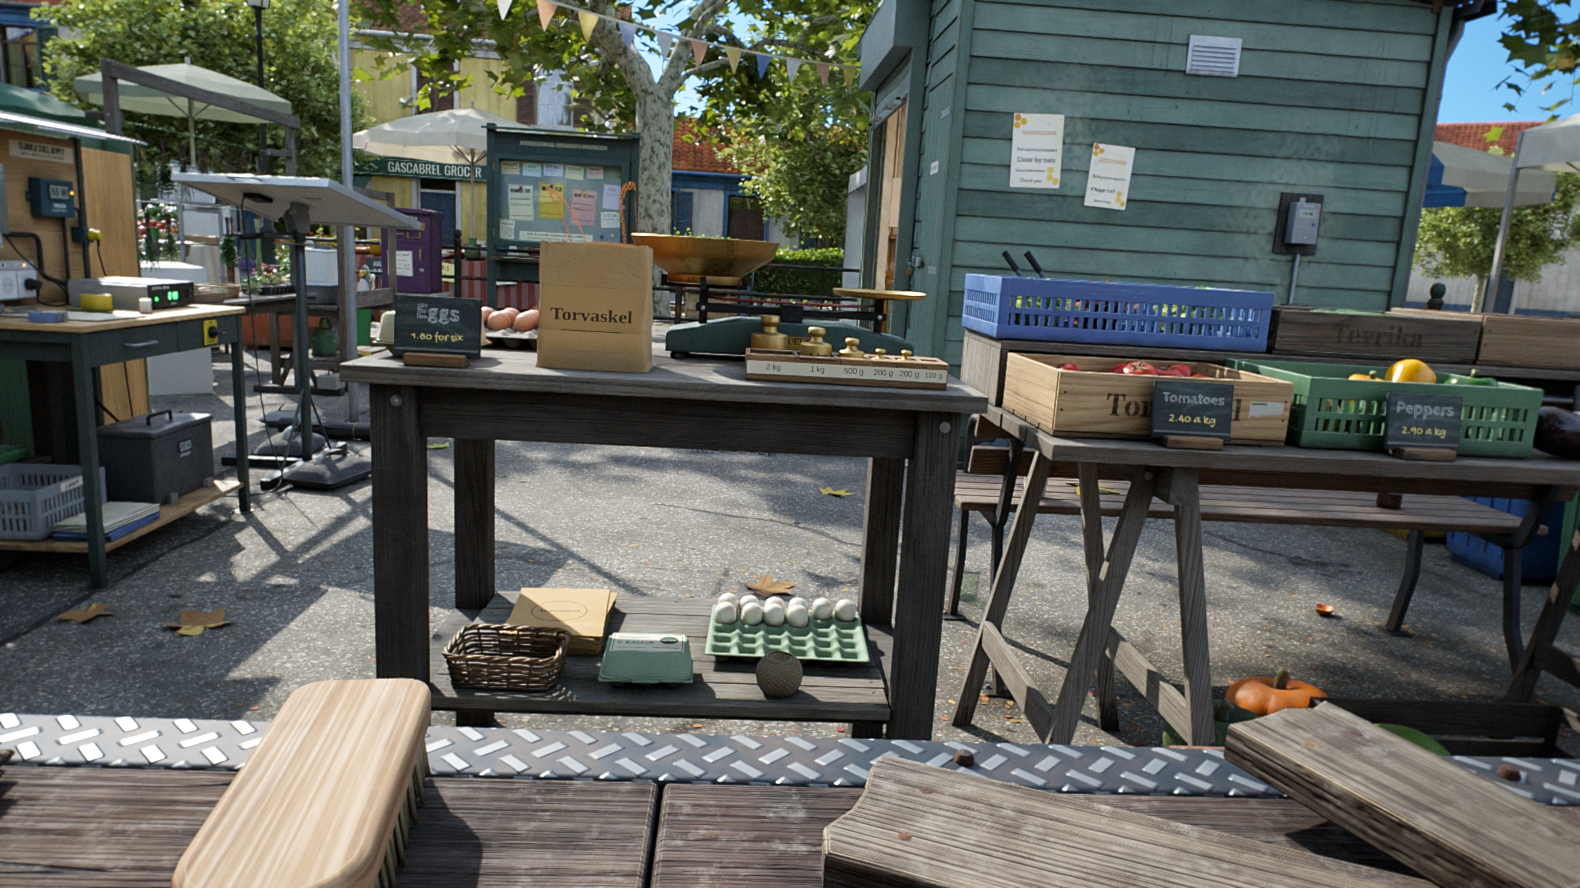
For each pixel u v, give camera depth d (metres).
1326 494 2.892
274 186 3.898
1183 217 4.986
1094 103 4.856
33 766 0.419
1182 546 1.696
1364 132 4.946
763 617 1.973
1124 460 1.568
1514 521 2.687
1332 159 4.963
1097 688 2.289
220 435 4.918
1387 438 1.613
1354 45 4.863
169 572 2.977
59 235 3.309
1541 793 0.467
